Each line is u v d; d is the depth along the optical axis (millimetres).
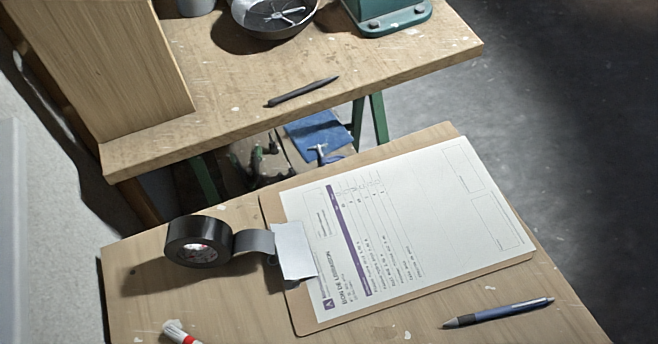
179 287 713
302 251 716
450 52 857
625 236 1565
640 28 2100
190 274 723
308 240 735
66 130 849
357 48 883
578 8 2208
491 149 1805
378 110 1214
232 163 1516
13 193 485
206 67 889
